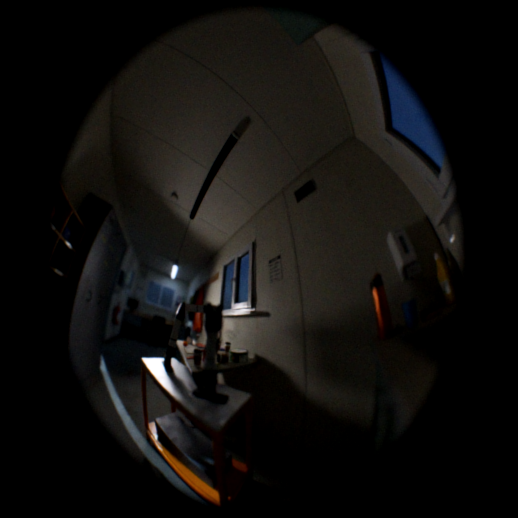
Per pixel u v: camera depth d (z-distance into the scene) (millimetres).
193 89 441
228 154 973
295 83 451
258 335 986
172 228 1796
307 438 337
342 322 529
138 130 508
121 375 578
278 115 684
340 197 727
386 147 339
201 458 185
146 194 1144
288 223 1104
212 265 2517
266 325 956
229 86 483
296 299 821
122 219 1297
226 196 1394
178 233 1921
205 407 305
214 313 570
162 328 2621
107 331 1005
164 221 1632
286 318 834
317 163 977
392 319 309
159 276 3524
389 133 239
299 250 925
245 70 392
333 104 506
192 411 257
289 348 730
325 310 634
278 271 1032
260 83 478
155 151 760
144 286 2980
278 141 874
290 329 778
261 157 1013
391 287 355
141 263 3041
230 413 301
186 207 1470
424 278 198
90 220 393
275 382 697
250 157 1012
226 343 1081
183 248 2341
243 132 811
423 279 203
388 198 422
